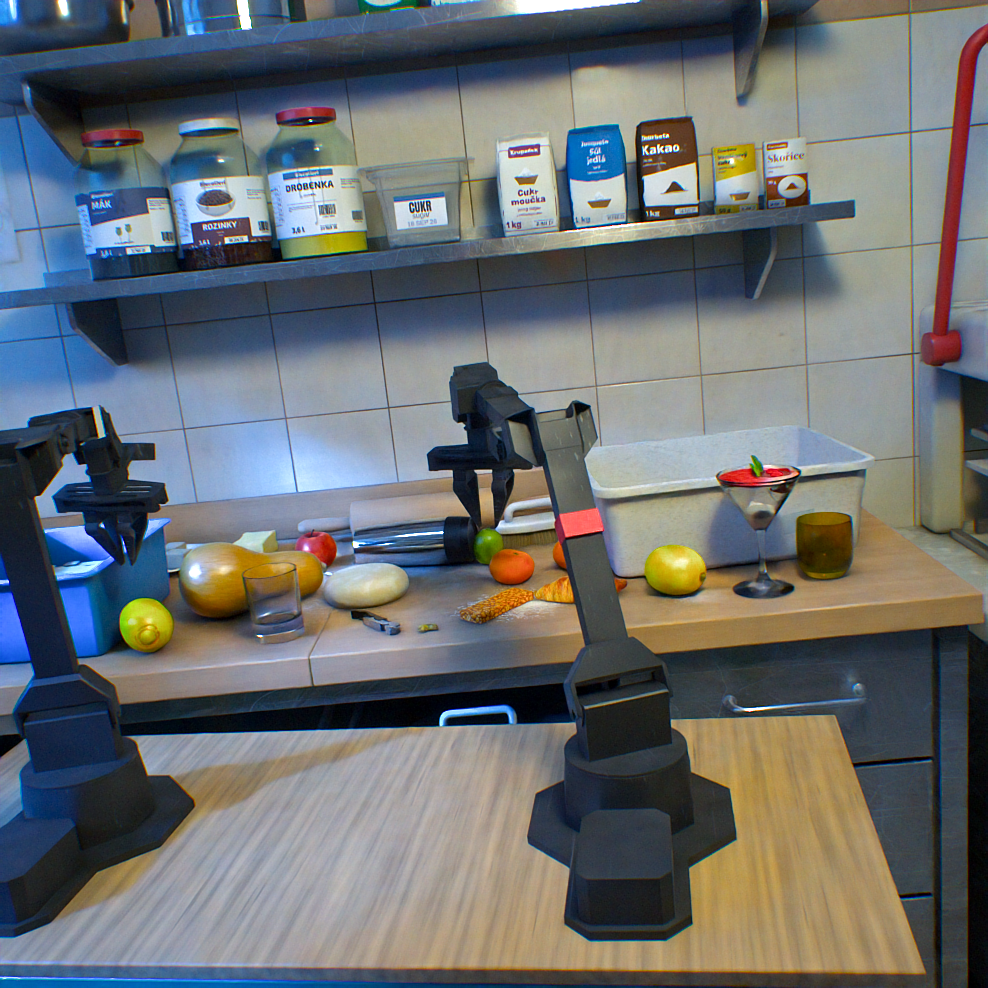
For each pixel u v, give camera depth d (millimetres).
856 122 1948
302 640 1522
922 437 2033
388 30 1670
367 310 2040
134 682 1466
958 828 1535
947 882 1556
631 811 1002
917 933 1579
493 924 944
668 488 1578
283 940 953
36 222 2006
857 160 1964
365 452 2107
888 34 1911
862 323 2036
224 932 975
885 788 1522
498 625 1496
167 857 1114
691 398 2074
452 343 2053
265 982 928
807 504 1615
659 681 1081
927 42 1914
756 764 1175
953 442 1982
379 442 2102
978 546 1885
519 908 963
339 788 1223
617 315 2037
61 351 2065
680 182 1801
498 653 1450
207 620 1660
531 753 1258
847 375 2060
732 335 2044
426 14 1662
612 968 871
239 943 956
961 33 1910
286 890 1031
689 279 2019
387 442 2102
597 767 1034
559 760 1233
